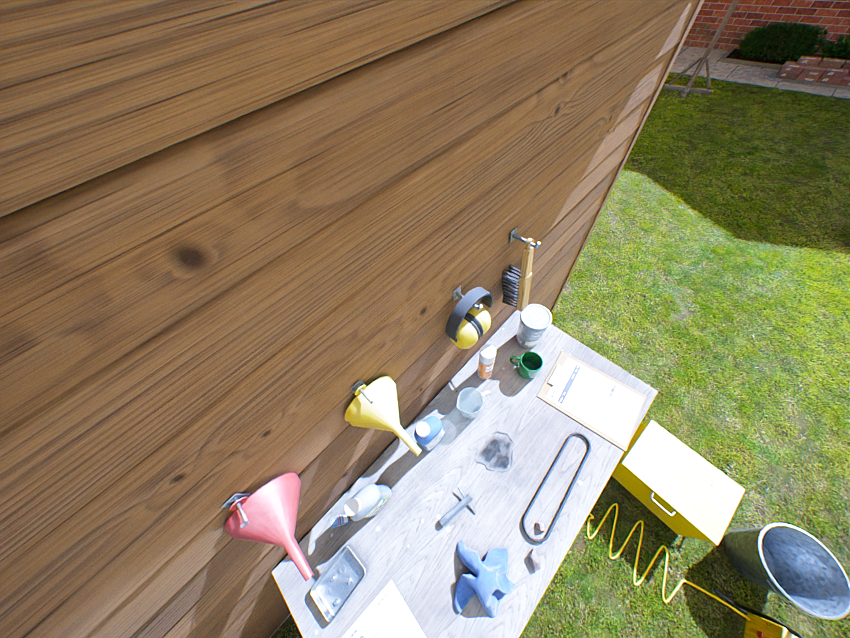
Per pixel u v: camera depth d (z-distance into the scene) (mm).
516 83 430
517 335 1156
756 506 1455
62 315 209
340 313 434
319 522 896
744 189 2787
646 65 774
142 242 220
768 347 1902
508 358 1145
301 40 220
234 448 424
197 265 254
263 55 209
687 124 3529
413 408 979
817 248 2315
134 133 185
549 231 995
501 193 591
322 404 537
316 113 258
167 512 404
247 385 379
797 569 1246
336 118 273
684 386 1804
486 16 338
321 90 256
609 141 916
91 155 177
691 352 1931
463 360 1102
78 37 153
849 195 2609
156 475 352
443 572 804
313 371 461
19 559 289
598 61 579
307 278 351
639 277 2311
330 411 583
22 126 155
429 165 401
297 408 489
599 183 1125
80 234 194
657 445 1415
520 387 1075
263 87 219
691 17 818
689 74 4329
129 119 180
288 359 408
